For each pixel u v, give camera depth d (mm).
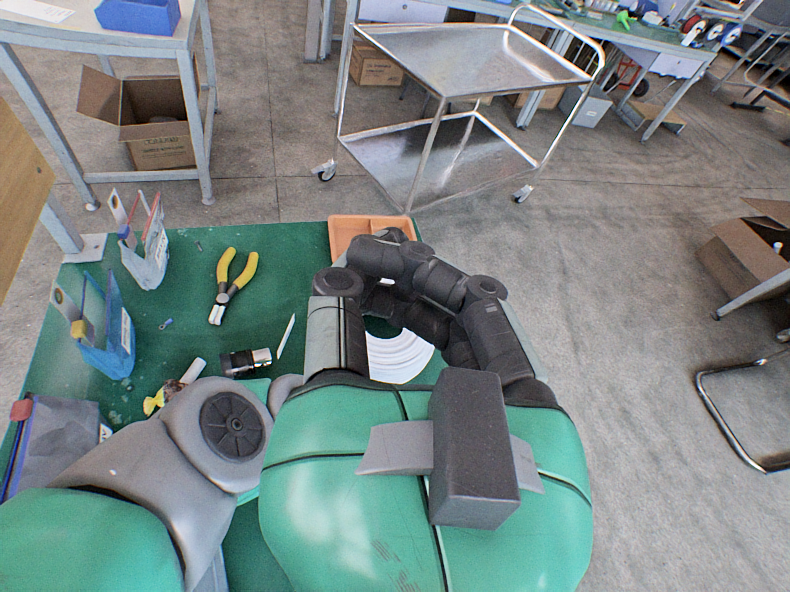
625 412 1496
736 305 1858
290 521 81
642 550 1188
